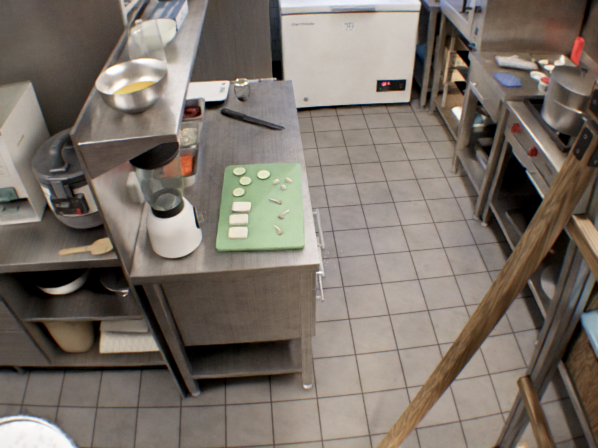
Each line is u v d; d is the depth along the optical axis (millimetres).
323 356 2180
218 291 1606
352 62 3430
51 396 1999
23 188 1506
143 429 1909
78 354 2000
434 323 2290
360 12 3171
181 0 1679
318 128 3524
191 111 2040
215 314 1695
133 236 1522
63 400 1989
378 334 2258
